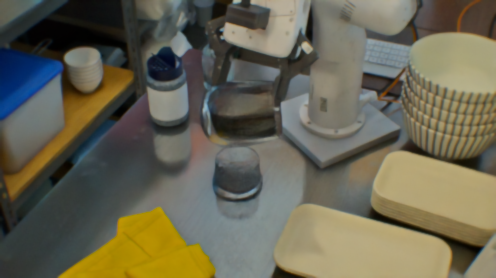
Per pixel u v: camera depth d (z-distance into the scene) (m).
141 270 0.935
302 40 0.844
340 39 1.085
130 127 1.245
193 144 1.205
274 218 1.057
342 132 1.190
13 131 1.754
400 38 1.511
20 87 1.785
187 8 2.782
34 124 1.836
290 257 0.981
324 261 0.975
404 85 1.155
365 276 0.953
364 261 0.976
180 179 1.130
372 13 1.008
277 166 1.157
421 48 1.152
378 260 0.977
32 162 1.872
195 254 0.982
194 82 1.367
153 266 0.949
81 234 1.029
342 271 0.960
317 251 0.991
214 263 0.983
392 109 1.292
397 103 1.308
